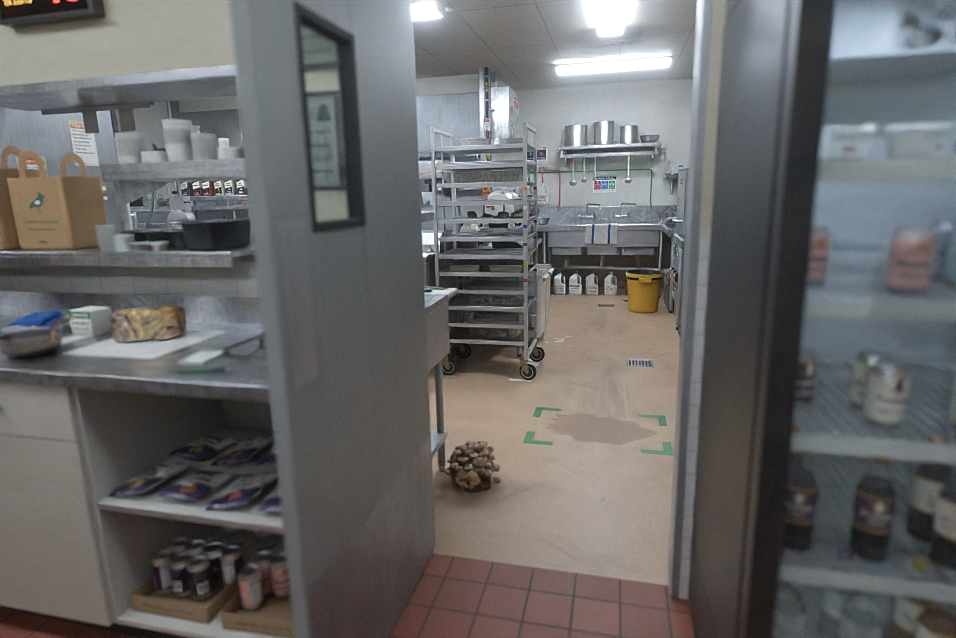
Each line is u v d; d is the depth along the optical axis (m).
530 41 5.265
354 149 1.442
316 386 1.273
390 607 1.742
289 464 1.188
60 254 2.070
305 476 1.237
